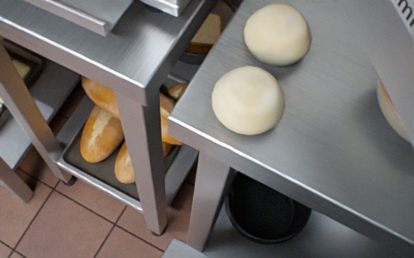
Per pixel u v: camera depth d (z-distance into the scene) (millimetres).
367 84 432
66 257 1248
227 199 983
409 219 383
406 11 247
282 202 1087
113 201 1304
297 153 407
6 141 1243
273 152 407
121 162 1068
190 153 1139
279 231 1037
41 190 1318
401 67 269
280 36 406
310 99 426
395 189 393
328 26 457
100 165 1128
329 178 398
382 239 401
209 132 415
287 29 407
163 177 870
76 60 456
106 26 413
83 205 1302
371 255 1041
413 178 397
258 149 409
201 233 871
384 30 275
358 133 413
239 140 412
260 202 1062
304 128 415
